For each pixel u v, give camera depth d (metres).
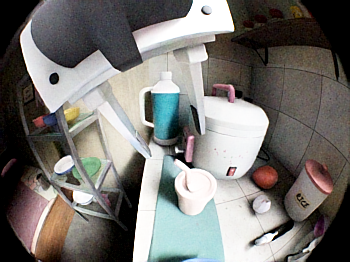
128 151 0.670
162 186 0.295
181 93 0.535
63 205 0.501
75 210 0.569
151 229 0.185
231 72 0.491
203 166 0.302
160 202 0.248
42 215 0.283
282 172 0.286
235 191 0.265
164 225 0.193
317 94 0.130
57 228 0.325
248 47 0.406
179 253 0.134
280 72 0.291
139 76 0.490
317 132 0.151
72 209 0.586
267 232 0.127
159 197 0.262
